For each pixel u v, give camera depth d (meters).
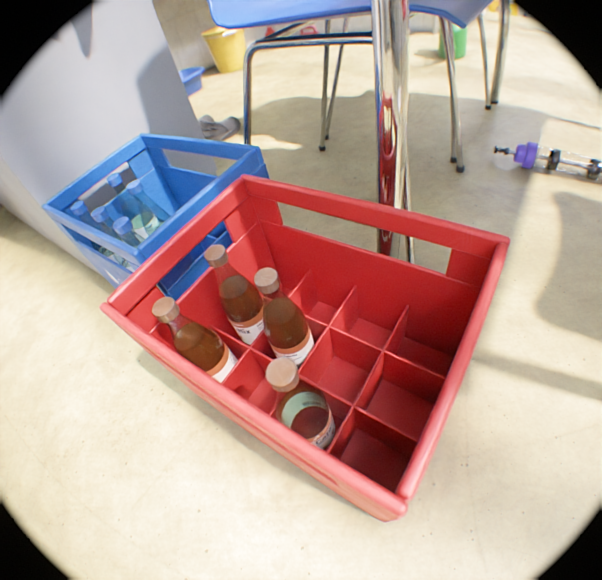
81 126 0.653
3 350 0.782
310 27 2.191
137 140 0.729
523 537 0.372
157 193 0.835
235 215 0.519
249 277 0.607
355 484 0.217
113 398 0.629
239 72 1.942
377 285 0.520
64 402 0.643
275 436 0.249
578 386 0.477
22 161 0.577
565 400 0.470
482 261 0.367
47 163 0.623
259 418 0.258
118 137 0.734
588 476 0.394
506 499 0.408
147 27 0.674
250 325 0.529
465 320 0.460
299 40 0.476
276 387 0.305
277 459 0.506
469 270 0.388
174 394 0.611
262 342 0.541
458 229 0.349
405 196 0.567
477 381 0.521
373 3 0.275
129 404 0.615
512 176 0.829
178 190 0.844
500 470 0.433
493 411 0.486
